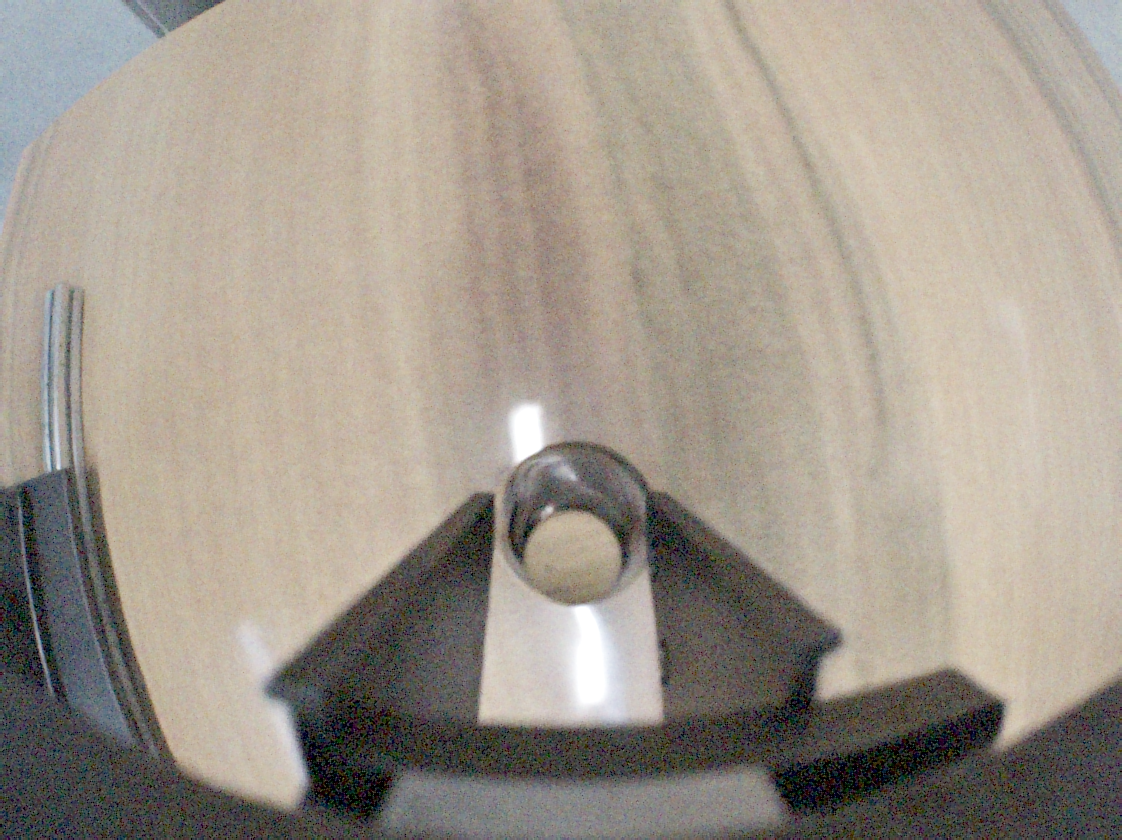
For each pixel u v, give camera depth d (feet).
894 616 0.543
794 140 0.602
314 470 0.594
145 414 0.615
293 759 0.562
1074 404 0.546
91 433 0.620
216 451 0.603
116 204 0.657
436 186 0.617
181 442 0.608
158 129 0.667
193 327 0.621
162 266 0.635
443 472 0.586
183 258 0.633
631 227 0.600
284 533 0.589
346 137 0.633
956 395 0.562
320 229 0.621
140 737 0.546
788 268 0.587
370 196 0.621
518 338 0.595
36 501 0.527
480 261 0.605
